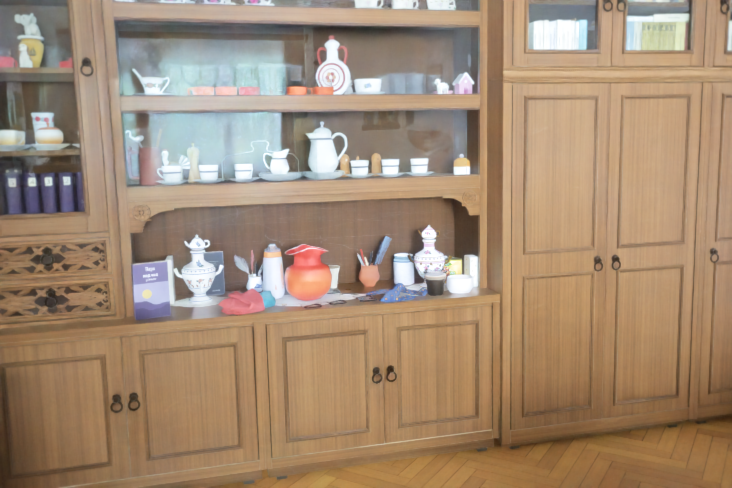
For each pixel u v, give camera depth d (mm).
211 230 2790
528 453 2748
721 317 2919
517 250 2647
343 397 2572
